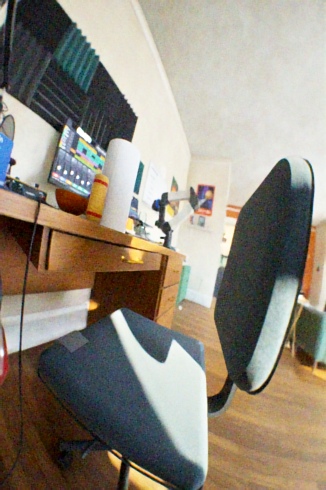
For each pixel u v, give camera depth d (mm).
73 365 267
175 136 2330
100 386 248
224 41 1076
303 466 283
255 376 154
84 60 688
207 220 3046
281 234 169
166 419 220
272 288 164
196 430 205
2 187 176
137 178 1515
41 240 235
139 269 576
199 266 3027
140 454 163
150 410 232
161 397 268
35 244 250
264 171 2801
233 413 675
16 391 415
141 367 341
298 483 227
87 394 221
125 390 261
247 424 594
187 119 2371
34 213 191
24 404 392
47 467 251
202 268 2995
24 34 336
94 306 1107
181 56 1394
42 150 646
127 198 442
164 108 1824
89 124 876
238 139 2349
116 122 1069
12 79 376
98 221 372
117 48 904
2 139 248
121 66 1000
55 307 870
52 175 621
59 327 898
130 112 1209
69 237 277
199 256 3049
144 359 373
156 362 375
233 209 5156
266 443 464
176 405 255
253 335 175
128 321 548
